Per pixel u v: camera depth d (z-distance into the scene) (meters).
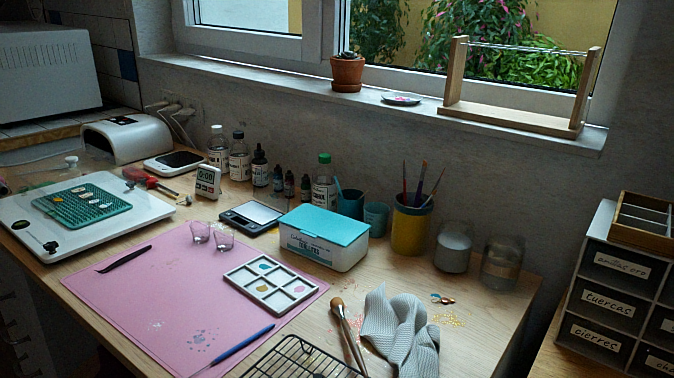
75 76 1.424
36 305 1.008
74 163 0.923
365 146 1.012
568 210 0.780
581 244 0.784
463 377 0.596
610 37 0.777
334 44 1.147
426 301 0.740
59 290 0.736
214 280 0.772
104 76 1.646
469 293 0.764
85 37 1.416
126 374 0.953
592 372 0.611
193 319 0.680
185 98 1.373
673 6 0.608
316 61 1.175
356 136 1.018
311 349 0.616
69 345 1.099
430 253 0.877
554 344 0.658
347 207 0.938
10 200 0.979
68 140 1.390
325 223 0.846
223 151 1.176
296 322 0.684
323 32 1.153
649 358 0.583
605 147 0.713
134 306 0.703
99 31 1.565
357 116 0.999
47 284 0.750
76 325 1.099
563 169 0.763
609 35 0.778
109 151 1.337
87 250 0.849
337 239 0.793
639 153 0.687
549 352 0.643
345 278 0.792
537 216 0.817
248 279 0.772
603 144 0.734
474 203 0.888
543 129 0.771
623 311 0.584
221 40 1.380
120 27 1.471
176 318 0.681
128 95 1.581
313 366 0.605
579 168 0.747
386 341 0.636
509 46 0.822
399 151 0.959
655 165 0.679
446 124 0.855
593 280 0.595
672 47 0.622
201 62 1.380
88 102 1.479
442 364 0.615
